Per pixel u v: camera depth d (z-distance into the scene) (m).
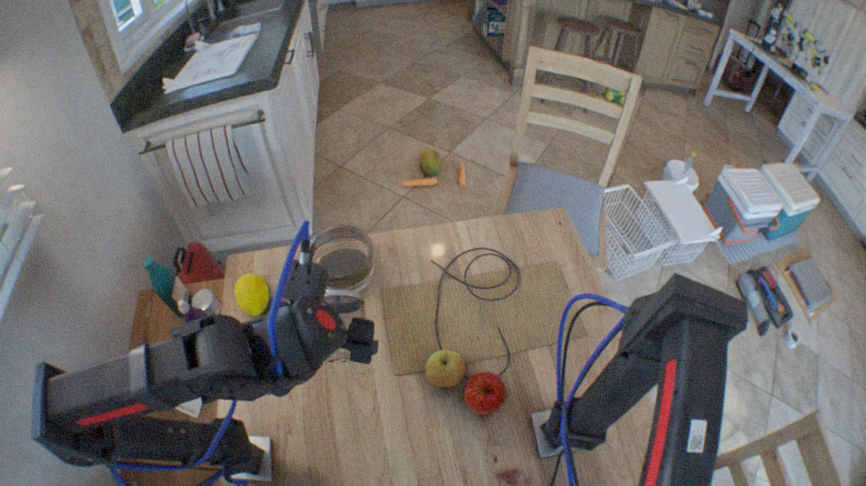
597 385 0.431
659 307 0.283
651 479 0.217
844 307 1.543
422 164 2.083
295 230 1.697
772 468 0.473
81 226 0.805
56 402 0.216
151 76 1.199
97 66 0.817
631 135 2.495
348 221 1.931
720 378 0.230
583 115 2.608
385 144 2.315
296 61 1.673
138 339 0.999
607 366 0.425
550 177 1.334
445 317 0.766
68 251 0.732
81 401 0.229
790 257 1.815
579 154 2.309
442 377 0.630
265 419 0.624
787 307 1.546
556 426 0.510
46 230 0.636
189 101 1.066
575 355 0.716
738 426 1.216
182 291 1.043
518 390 0.675
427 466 0.588
